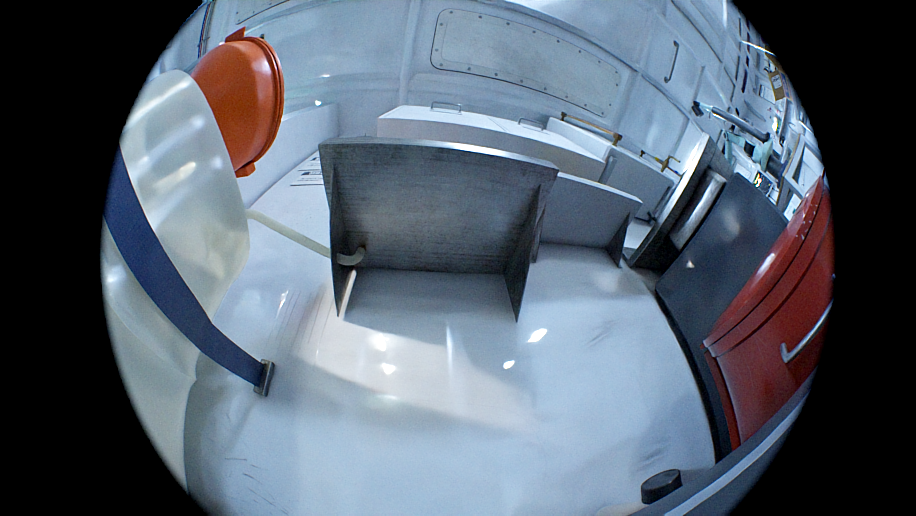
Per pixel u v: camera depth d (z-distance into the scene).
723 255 0.274
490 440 0.227
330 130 0.974
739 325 0.086
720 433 0.139
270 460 0.118
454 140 0.575
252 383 0.169
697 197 0.372
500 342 0.345
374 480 0.157
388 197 0.304
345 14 0.570
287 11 0.373
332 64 0.790
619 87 0.989
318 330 0.291
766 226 0.145
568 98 1.080
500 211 0.343
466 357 0.316
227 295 0.265
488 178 0.300
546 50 0.854
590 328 0.393
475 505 0.153
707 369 0.264
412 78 0.962
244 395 0.167
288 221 0.459
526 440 0.229
